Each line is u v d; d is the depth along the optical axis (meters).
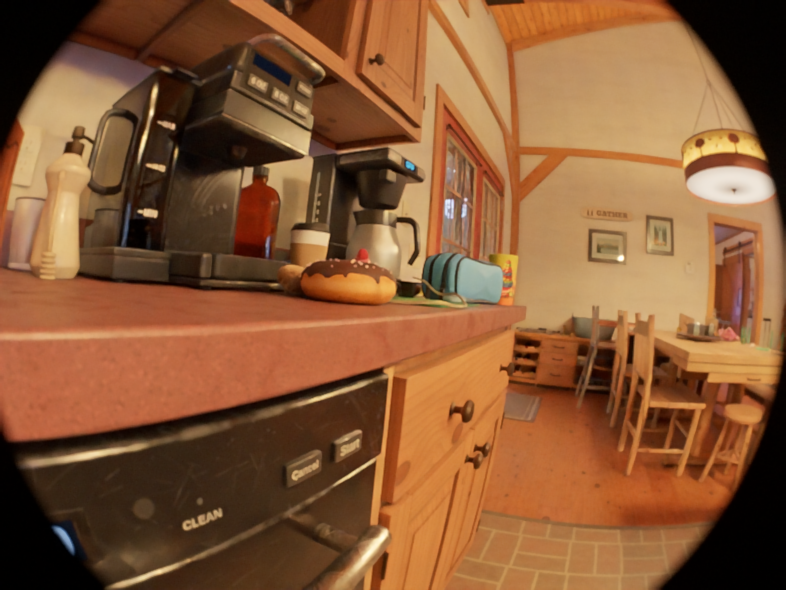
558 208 3.994
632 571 0.756
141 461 0.116
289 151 0.481
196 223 0.485
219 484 0.154
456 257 0.710
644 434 2.130
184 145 0.441
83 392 0.087
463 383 0.548
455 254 0.724
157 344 0.116
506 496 1.516
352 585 0.177
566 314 3.936
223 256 0.388
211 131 0.392
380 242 0.896
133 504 0.108
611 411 2.710
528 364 4.108
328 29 0.766
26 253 0.326
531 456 1.978
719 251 5.072
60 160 0.256
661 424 2.280
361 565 0.193
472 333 0.482
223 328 0.145
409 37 0.923
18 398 0.062
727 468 1.170
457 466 0.593
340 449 0.244
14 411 0.059
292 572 0.208
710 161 1.431
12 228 0.308
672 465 1.530
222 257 0.387
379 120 0.999
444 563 0.674
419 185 1.846
